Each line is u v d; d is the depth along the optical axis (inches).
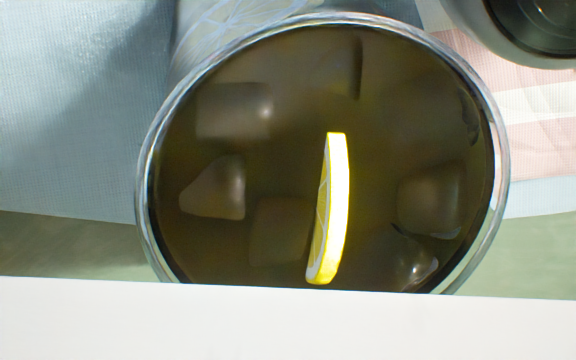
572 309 2.06
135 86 17.38
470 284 28.84
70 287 2.05
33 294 2.00
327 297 2.06
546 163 18.89
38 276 30.50
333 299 2.05
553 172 18.98
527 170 18.89
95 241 31.82
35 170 17.75
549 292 28.32
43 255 31.38
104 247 31.52
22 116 17.34
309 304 2.02
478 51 17.85
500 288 28.61
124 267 30.59
